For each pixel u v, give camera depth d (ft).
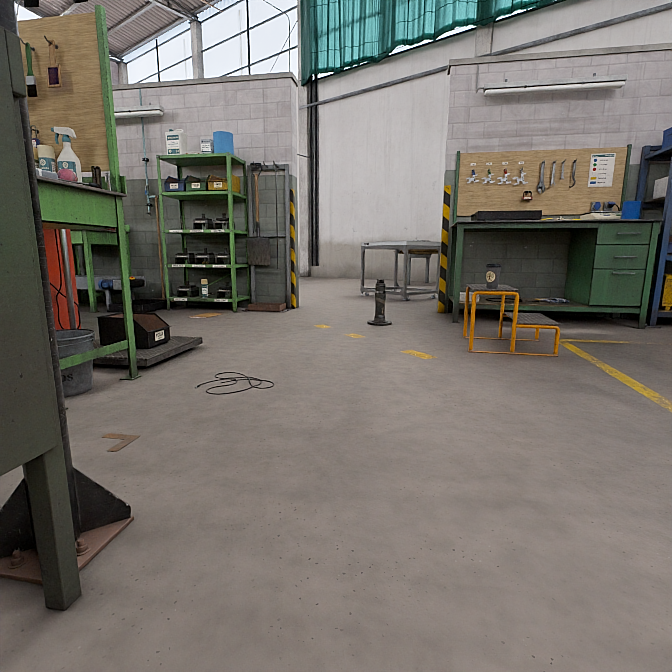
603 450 4.415
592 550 2.917
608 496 3.572
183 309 15.489
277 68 38.120
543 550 2.915
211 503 3.449
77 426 4.973
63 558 2.375
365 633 2.271
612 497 3.558
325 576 2.672
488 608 2.435
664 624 2.334
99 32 5.928
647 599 2.503
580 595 2.531
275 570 2.721
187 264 14.774
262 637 2.245
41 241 2.582
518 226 11.898
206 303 16.429
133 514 3.299
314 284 28.667
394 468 4.026
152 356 7.409
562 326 12.116
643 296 11.639
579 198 13.353
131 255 16.626
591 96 12.856
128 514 3.192
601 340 10.131
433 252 27.309
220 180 14.056
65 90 6.204
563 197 13.429
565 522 3.222
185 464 4.086
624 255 11.565
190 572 2.701
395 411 5.490
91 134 6.259
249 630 2.286
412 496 3.560
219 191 14.078
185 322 12.552
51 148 6.214
